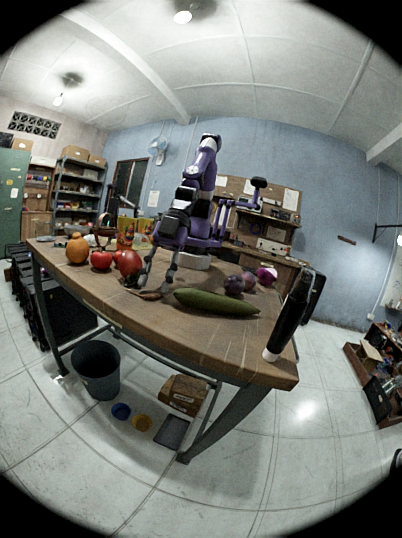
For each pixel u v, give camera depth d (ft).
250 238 7.832
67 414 1.382
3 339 1.812
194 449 0.992
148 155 9.122
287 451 1.281
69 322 2.972
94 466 0.718
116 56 1.992
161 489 0.667
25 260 3.088
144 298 0.916
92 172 10.065
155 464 1.105
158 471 0.988
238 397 0.699
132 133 9.287
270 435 1.725
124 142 9.661
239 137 7.001
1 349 1.559
